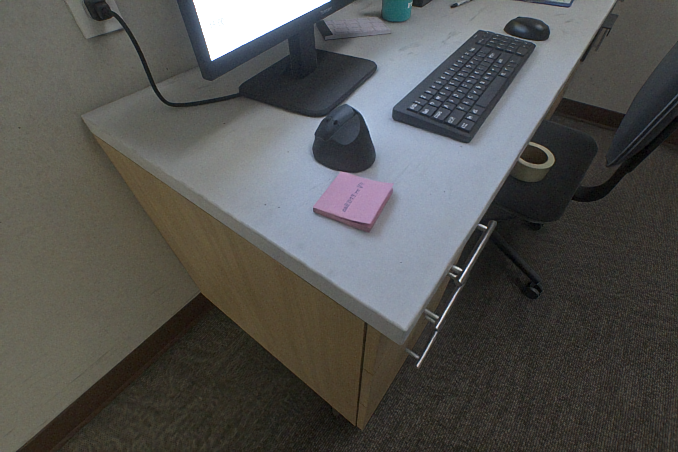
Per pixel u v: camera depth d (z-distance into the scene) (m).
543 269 1.200
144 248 0.803
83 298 0.731
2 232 0.557
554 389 0.927
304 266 0.348
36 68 0.500
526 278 1.176
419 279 0.331
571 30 0.808
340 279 0.333
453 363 0.981
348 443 0.849
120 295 0.807
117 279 0.780
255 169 0.455
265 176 0.444
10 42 0.465
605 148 1.696
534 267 1.207
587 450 0.829
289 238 0.370
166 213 0.619
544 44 0.748
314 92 0.581
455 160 0.462
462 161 0.460
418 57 0.707
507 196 0.825
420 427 0.871
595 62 1.682
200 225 0.515
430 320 0.759
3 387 0.674
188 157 0.476
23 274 0.612
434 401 0.912
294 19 0.472
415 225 0.380
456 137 0.491
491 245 1.279
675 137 1.663
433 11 0.925
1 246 0.565
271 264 0.413
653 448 0.829
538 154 0.858
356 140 0.426
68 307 0.712
